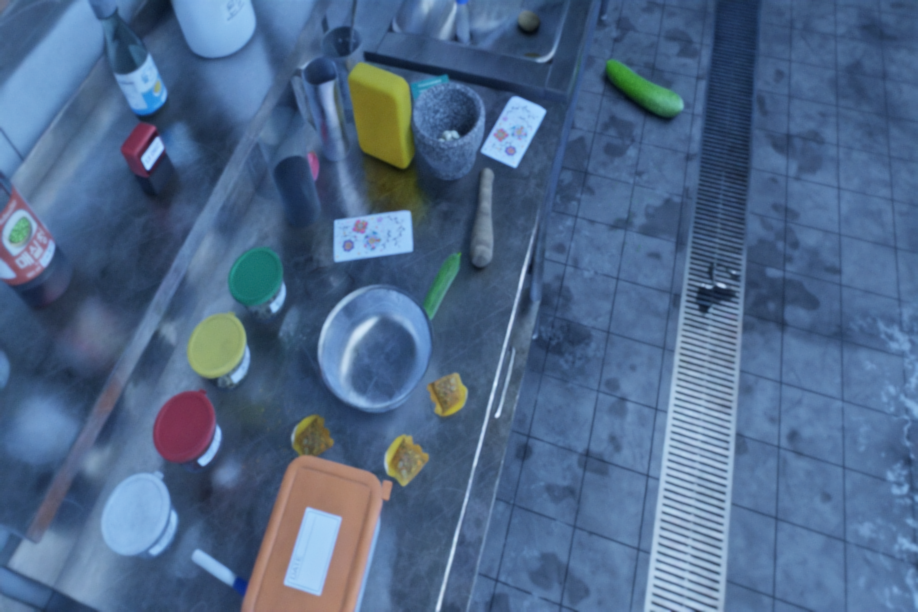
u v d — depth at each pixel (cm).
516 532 192.4
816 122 263.1
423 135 134.9
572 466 201.0
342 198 143.8
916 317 218.4
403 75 161.8
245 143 94.7
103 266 84.1
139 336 79.8
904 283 225.0
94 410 74.5
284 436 117.6
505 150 147.1
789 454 198.7
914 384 207.0
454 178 143.7
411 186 144.3
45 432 73.2
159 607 104.6
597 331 223.0
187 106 97.8
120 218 87.9
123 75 89.6
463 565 169.1
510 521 194.1
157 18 108.6
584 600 182.3
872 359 212.0
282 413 119.8
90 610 122.0
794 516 189.8
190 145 93.8
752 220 241.6
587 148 263.3
